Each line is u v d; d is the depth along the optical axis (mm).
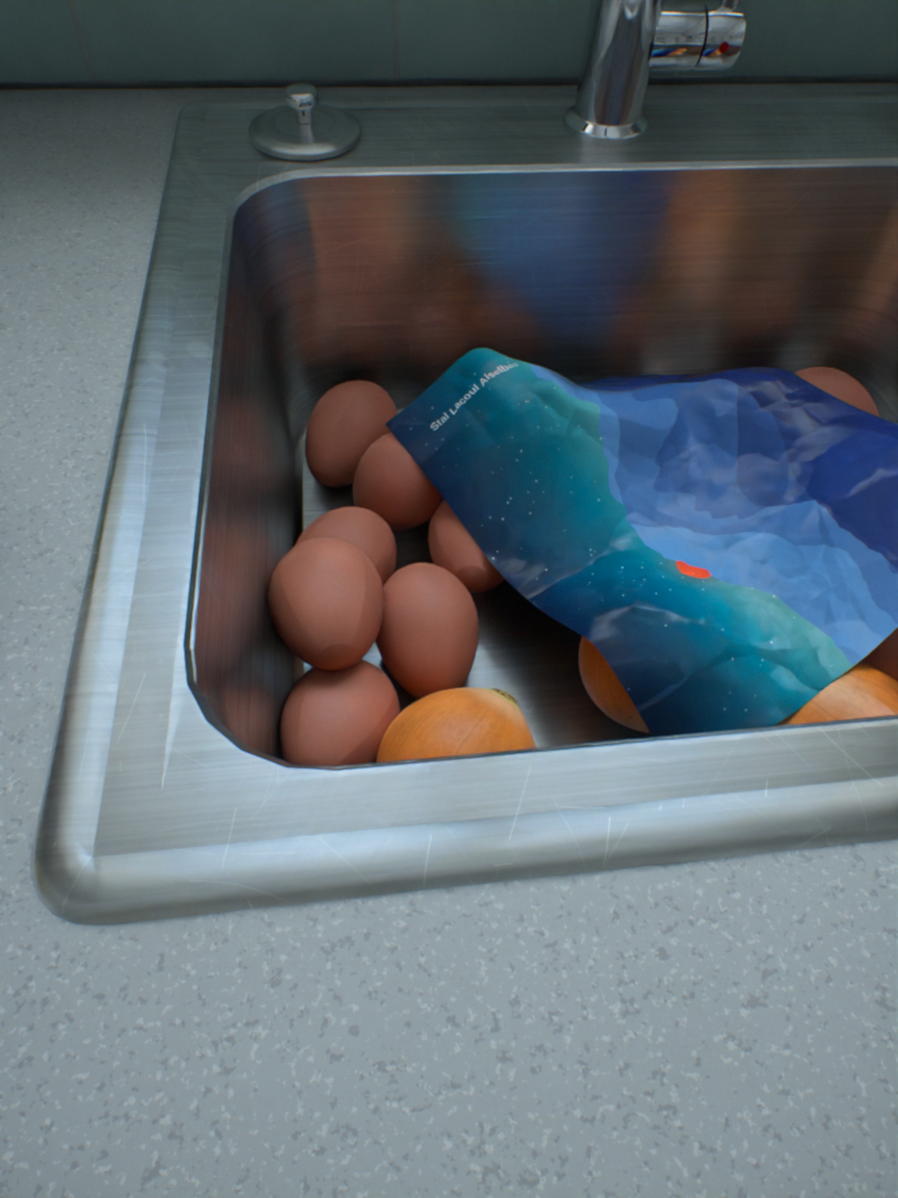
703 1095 191
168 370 342
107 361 347
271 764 235
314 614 368
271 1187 178
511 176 467
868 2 527
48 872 213
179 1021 196
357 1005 200
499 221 487
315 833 223
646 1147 185
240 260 430
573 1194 179
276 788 231
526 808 230
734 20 448
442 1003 201
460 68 530
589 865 221
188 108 489
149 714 244
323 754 363
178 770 233
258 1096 188
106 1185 177
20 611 267
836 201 503
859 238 525
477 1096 189
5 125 475
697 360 585
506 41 521
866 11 531
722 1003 203
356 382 517
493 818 228
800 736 247
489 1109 188
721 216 502
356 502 491
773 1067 195
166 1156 180
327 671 388
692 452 450
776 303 556
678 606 391
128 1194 176
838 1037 200
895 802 234
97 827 222
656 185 482
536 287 524
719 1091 192
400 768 236
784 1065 196
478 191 472
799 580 400
